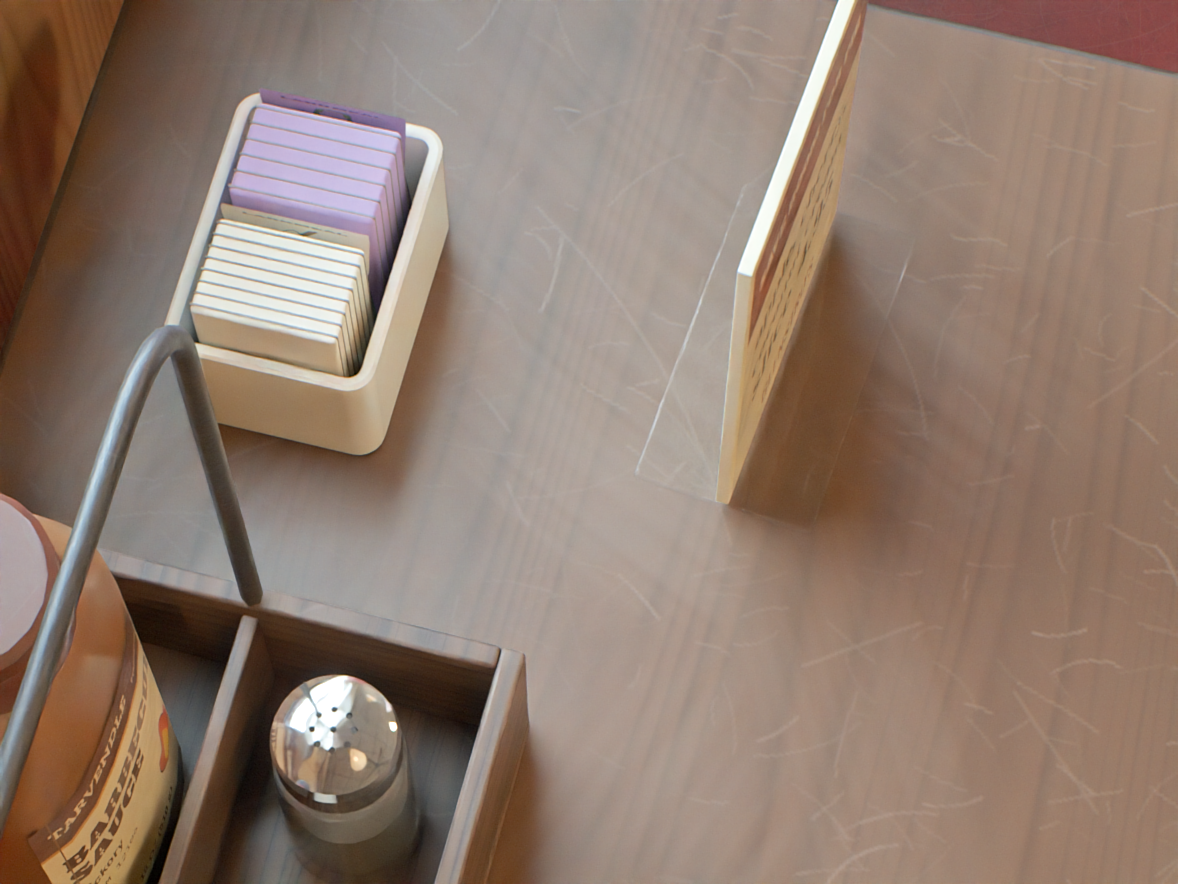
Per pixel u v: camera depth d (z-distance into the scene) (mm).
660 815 891
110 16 1098
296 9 974
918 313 929
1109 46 1272
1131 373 918
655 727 898
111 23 1101
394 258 922
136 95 970
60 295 952
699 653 904
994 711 892
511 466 924
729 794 891
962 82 950
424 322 940
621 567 913
